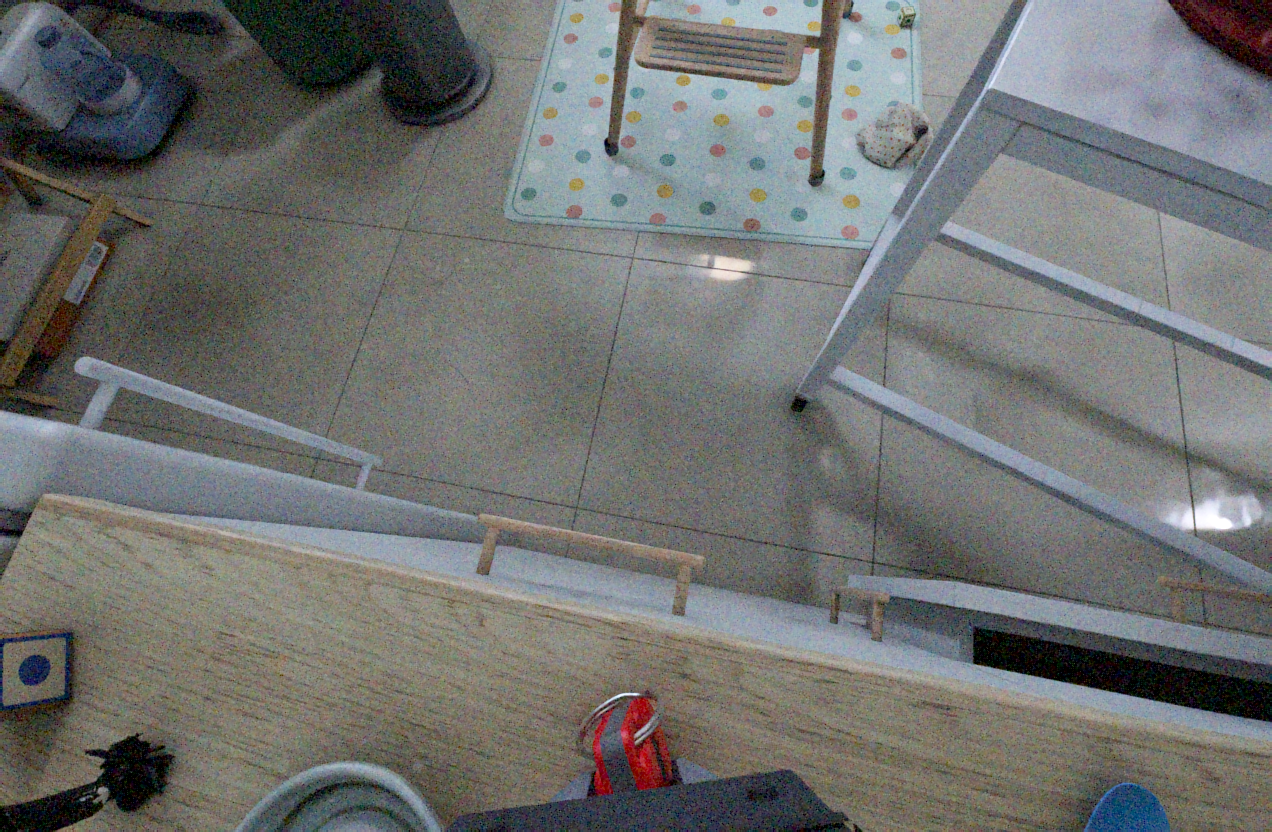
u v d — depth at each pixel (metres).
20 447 0.282
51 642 0.235
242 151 1.450
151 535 0.258
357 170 1.403
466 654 0.233
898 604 0.544
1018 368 1.126
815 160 1.239
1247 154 0.347
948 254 1.219
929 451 1.085
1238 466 1.038
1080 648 0.592
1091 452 1.064
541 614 0.236
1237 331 1.122
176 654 0.241
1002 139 0.403
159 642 0.243
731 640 0.229
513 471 1.126
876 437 1.100
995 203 1.253
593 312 1.229
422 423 1.172
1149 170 0.370
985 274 1.198
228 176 1.426
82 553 0.258
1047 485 0.853
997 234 1.227
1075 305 1.162
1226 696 0.569
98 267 1.346
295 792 0.202
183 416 1.214
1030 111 0.375
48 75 1.327
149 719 0.233
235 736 0.229
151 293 1.324
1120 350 1.125
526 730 0.223
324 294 1.291
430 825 0.194
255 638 0.241
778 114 1.370
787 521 1.060
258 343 1.260
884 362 1.149
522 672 0.229
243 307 1.294
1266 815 0.197
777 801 0.098
